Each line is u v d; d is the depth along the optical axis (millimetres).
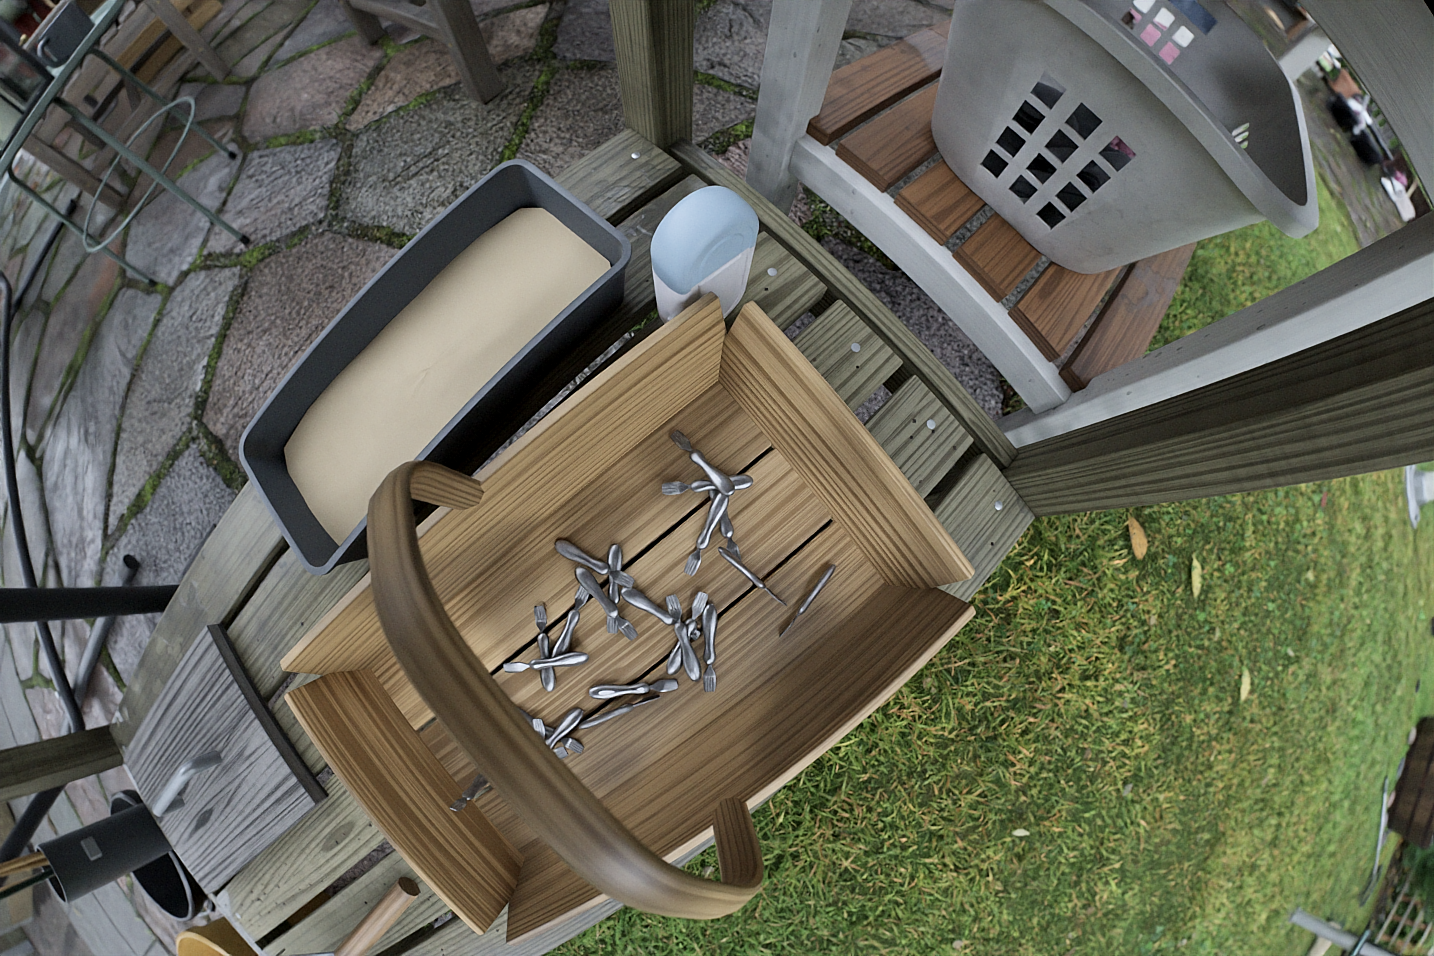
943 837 582
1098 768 586
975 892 562
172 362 661
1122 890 552
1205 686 591
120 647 601
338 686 293
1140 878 553
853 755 590
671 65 314
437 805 291
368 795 255
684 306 299
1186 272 670
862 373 369
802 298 376
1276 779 558
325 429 334
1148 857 558
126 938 488
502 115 702
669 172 389
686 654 318
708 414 345
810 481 334
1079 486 289
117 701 586
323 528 326
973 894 559
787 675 323
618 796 317
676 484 334
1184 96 145
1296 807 526
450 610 331
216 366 657
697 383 335
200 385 652
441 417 337
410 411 338
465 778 318
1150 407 231
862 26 734
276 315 665
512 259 348
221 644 330
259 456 309
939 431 365
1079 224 322
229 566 353
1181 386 259
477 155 693
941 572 281
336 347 317
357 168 698
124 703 333
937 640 261
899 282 668
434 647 130
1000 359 438
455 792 310
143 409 652
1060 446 314
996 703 593
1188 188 202
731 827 231
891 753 597
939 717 601
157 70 799
